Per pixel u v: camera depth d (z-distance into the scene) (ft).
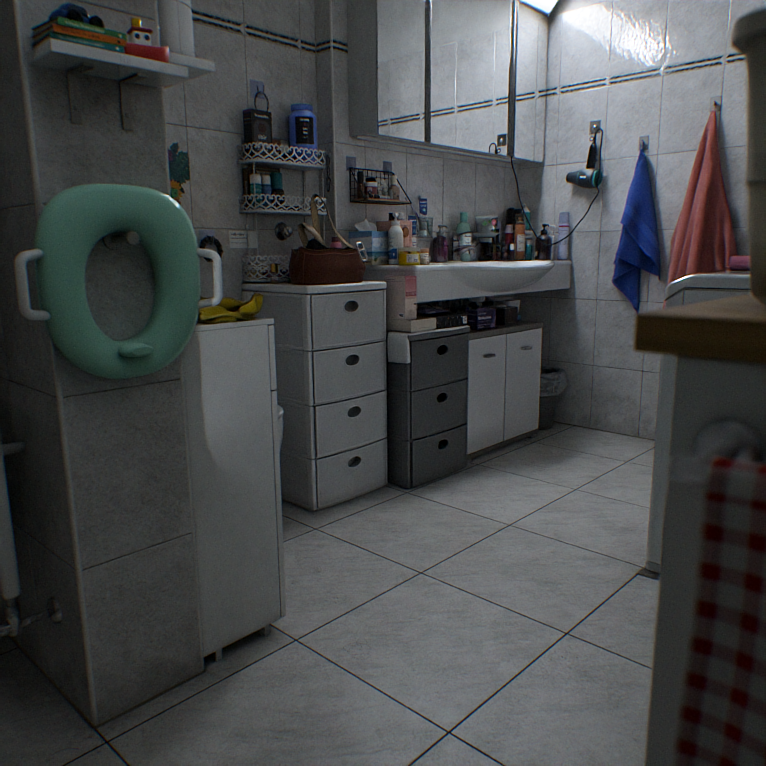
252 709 4.437
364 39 8.191
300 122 7.996
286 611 5.641
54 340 3.668
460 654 5.018
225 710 4.430
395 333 8.171
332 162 8.516
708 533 1.319
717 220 9.220
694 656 1.376
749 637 1.293
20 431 4.382
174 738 4.179
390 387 8.385
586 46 10.333
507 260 10.555
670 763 1.705
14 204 3.847
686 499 1.574
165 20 4.188
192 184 7.432
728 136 9.180
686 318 1.499
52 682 4.723
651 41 9.674
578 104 10.560
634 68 9.893
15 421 4.420
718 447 1.463
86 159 3.778
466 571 6.312
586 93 10.445
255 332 4.802
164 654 4.577
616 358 10.770
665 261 10.011
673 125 9.643
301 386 7.557
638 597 5.812
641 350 1.581
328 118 8.444
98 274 3.912
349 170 8.675
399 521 7.492
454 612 5.600
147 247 4.032
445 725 4.271
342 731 4.226
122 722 4.326
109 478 4.125
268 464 5.047
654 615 5.525
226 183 7.740
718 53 9.109
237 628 5.038
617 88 10.107
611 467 9.268
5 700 4.550
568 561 6.494
